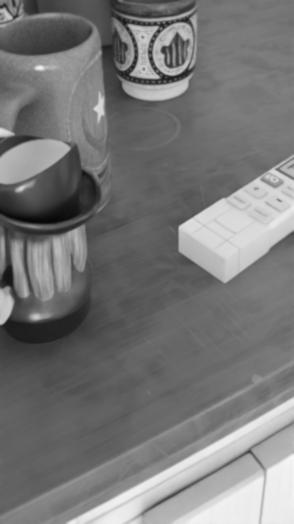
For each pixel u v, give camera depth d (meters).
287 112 0.763
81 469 0.446
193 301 0.554
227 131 0.735
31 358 0.516
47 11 0.896
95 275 0.579
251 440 0.556
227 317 0.541
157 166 0.691
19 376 0.503
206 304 0.552
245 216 0.594
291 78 0.821
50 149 0.519
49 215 0.477
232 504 0.537
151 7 0.721
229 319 0.539
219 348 0.518
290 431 0.568
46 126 0.581
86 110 0.591
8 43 0.615
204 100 0.784
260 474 0.541
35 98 0.568
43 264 0.490
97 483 0.445
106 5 0.859
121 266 0.586
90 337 0.530
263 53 0.870
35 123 0.580
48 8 0.891
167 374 0.502
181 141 0.723
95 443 0.460
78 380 0.500
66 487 0.438
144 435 0.464
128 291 0.565
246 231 0.580
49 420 0.475
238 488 0.533
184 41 0.753
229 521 0.546
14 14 0.829
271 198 0.608
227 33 0.916
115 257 0.595
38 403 0.485
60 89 0.569
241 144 0.717
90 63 0.578
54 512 0.432
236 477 0.538
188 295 0.559
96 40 0.584
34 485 0.438
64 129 0.586
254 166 0.687
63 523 0.435
